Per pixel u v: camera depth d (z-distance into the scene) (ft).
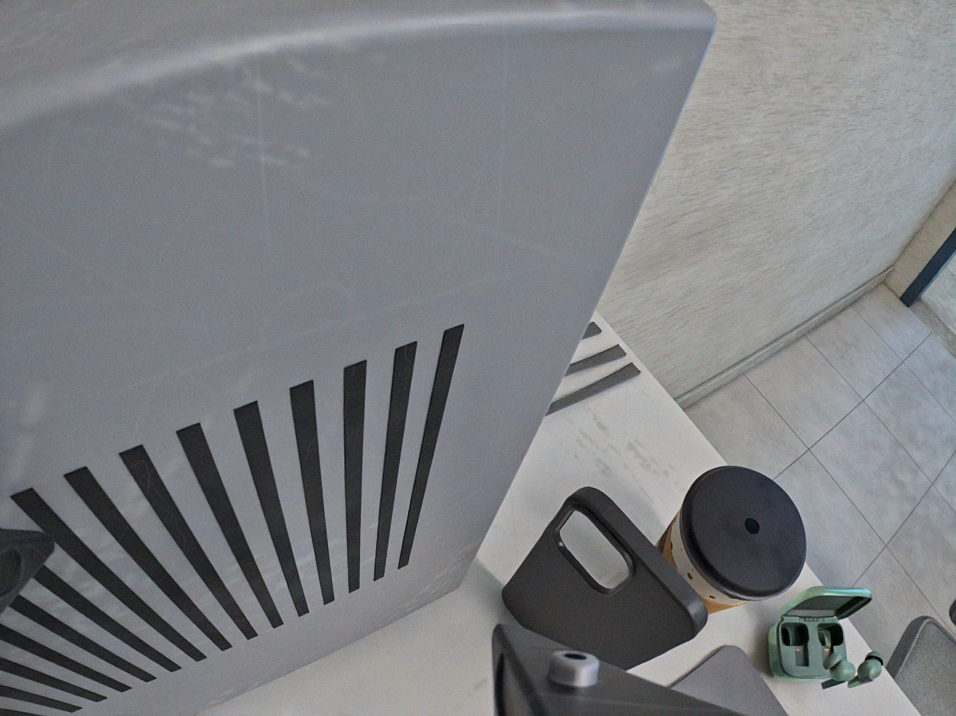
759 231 2.914
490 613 1.232
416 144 0.298
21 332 0.238
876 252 5.190
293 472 0.477
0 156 0.179
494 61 0.282
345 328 0.378
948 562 4.205
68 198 0.210
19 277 0.219
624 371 1.697
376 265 0.350
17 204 0.196
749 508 1.065
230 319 0.316
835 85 2.199
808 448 4.734
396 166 0.302
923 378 5.600
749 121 2.044
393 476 0.588
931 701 2.008
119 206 0.228
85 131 0.195
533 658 0.239
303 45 0.225
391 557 0.794
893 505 4.499
